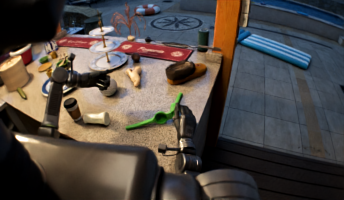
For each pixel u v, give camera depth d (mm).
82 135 757
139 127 794
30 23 91
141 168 178
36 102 929
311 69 3028
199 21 4889
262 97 2404
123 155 188
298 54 3233
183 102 915
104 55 1286
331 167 1534
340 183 1381
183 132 652
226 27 1069
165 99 934
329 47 4015
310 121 2046
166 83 1038
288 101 2338
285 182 1490
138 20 5072
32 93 996
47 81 1041
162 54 1301
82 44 1516
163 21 4911
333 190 1342
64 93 986
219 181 201
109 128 789
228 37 1104
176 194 180
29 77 1146
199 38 1275
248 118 2115
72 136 751
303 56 3181
